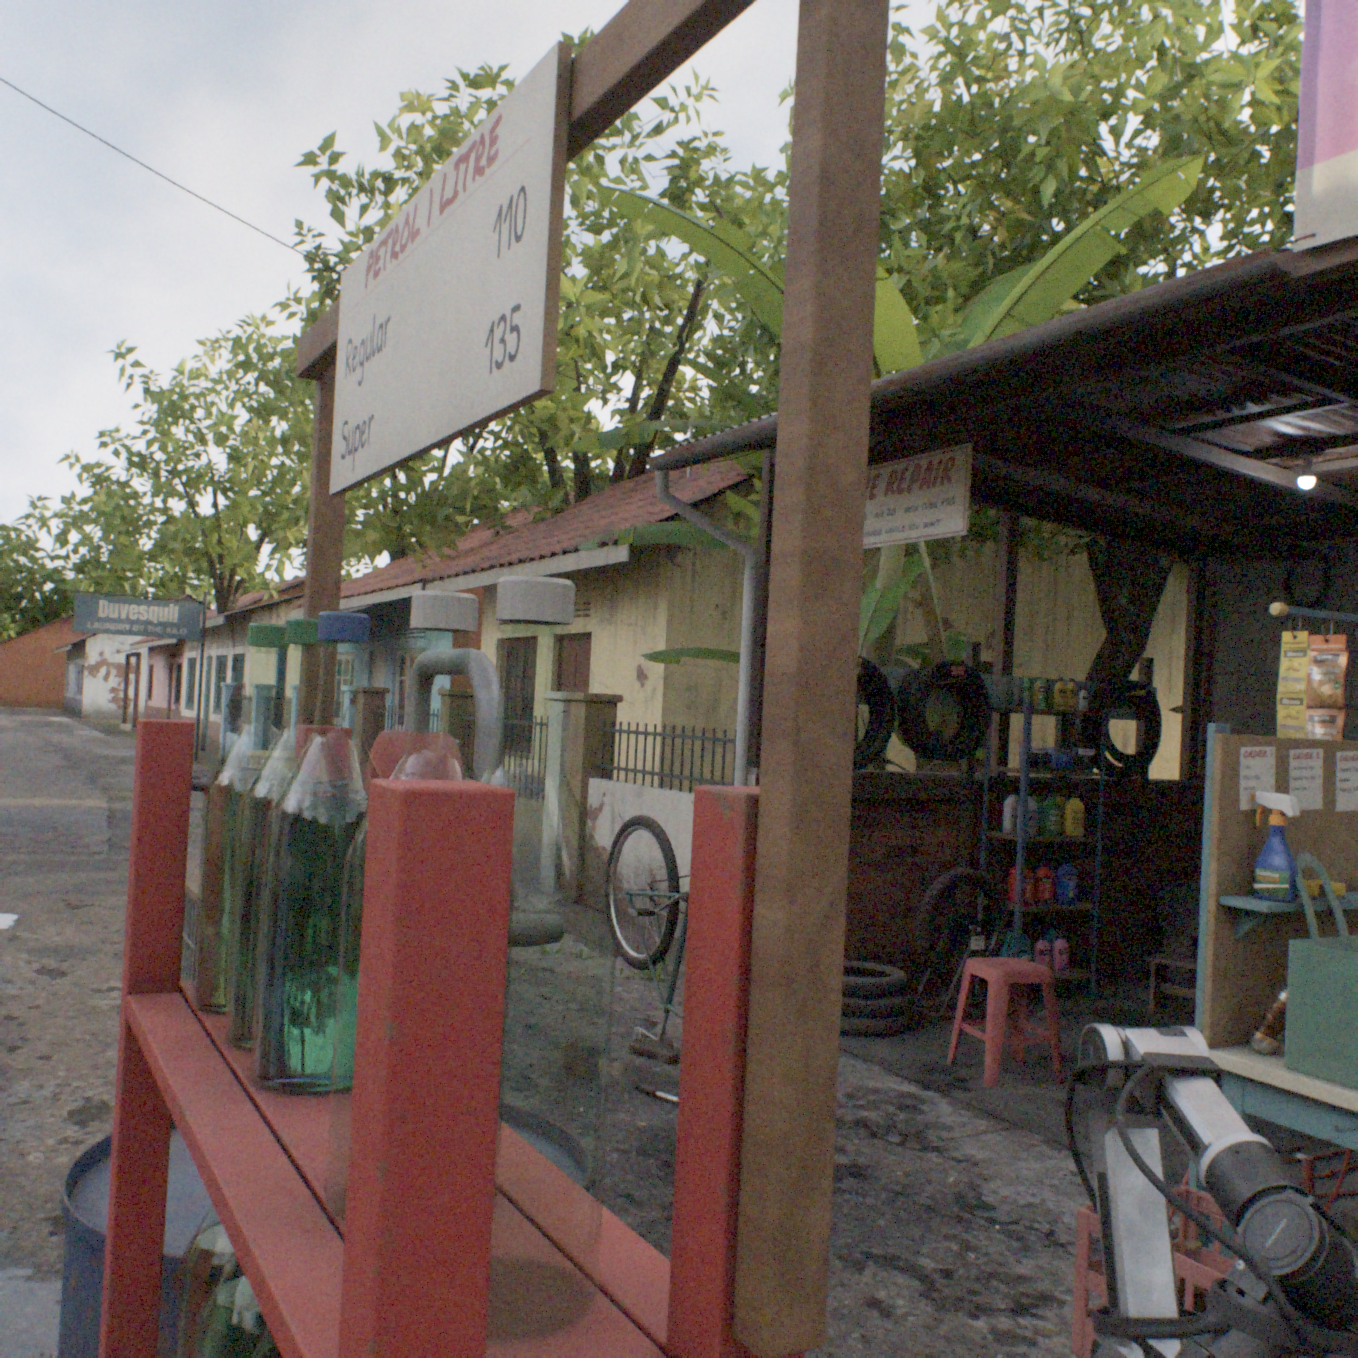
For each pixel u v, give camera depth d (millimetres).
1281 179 8639
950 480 5209
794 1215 469
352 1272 441
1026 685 6863
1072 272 7891
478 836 434
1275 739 2654
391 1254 421
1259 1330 854
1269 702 7513
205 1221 1351
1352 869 2775
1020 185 9032
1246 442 5669
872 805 6669
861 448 480
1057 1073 5204
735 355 9982
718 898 496
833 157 473
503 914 439
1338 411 5154
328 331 1063
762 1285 465
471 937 433
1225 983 2589
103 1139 1516
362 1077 443
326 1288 548
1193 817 7807
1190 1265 2177
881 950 6707
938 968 6302
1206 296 3399
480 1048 435
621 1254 597
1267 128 8327
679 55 560
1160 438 5442
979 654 6917
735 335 9198
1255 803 2626
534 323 637
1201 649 7860
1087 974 6854
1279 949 2665
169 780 1064
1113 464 6289
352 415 944
